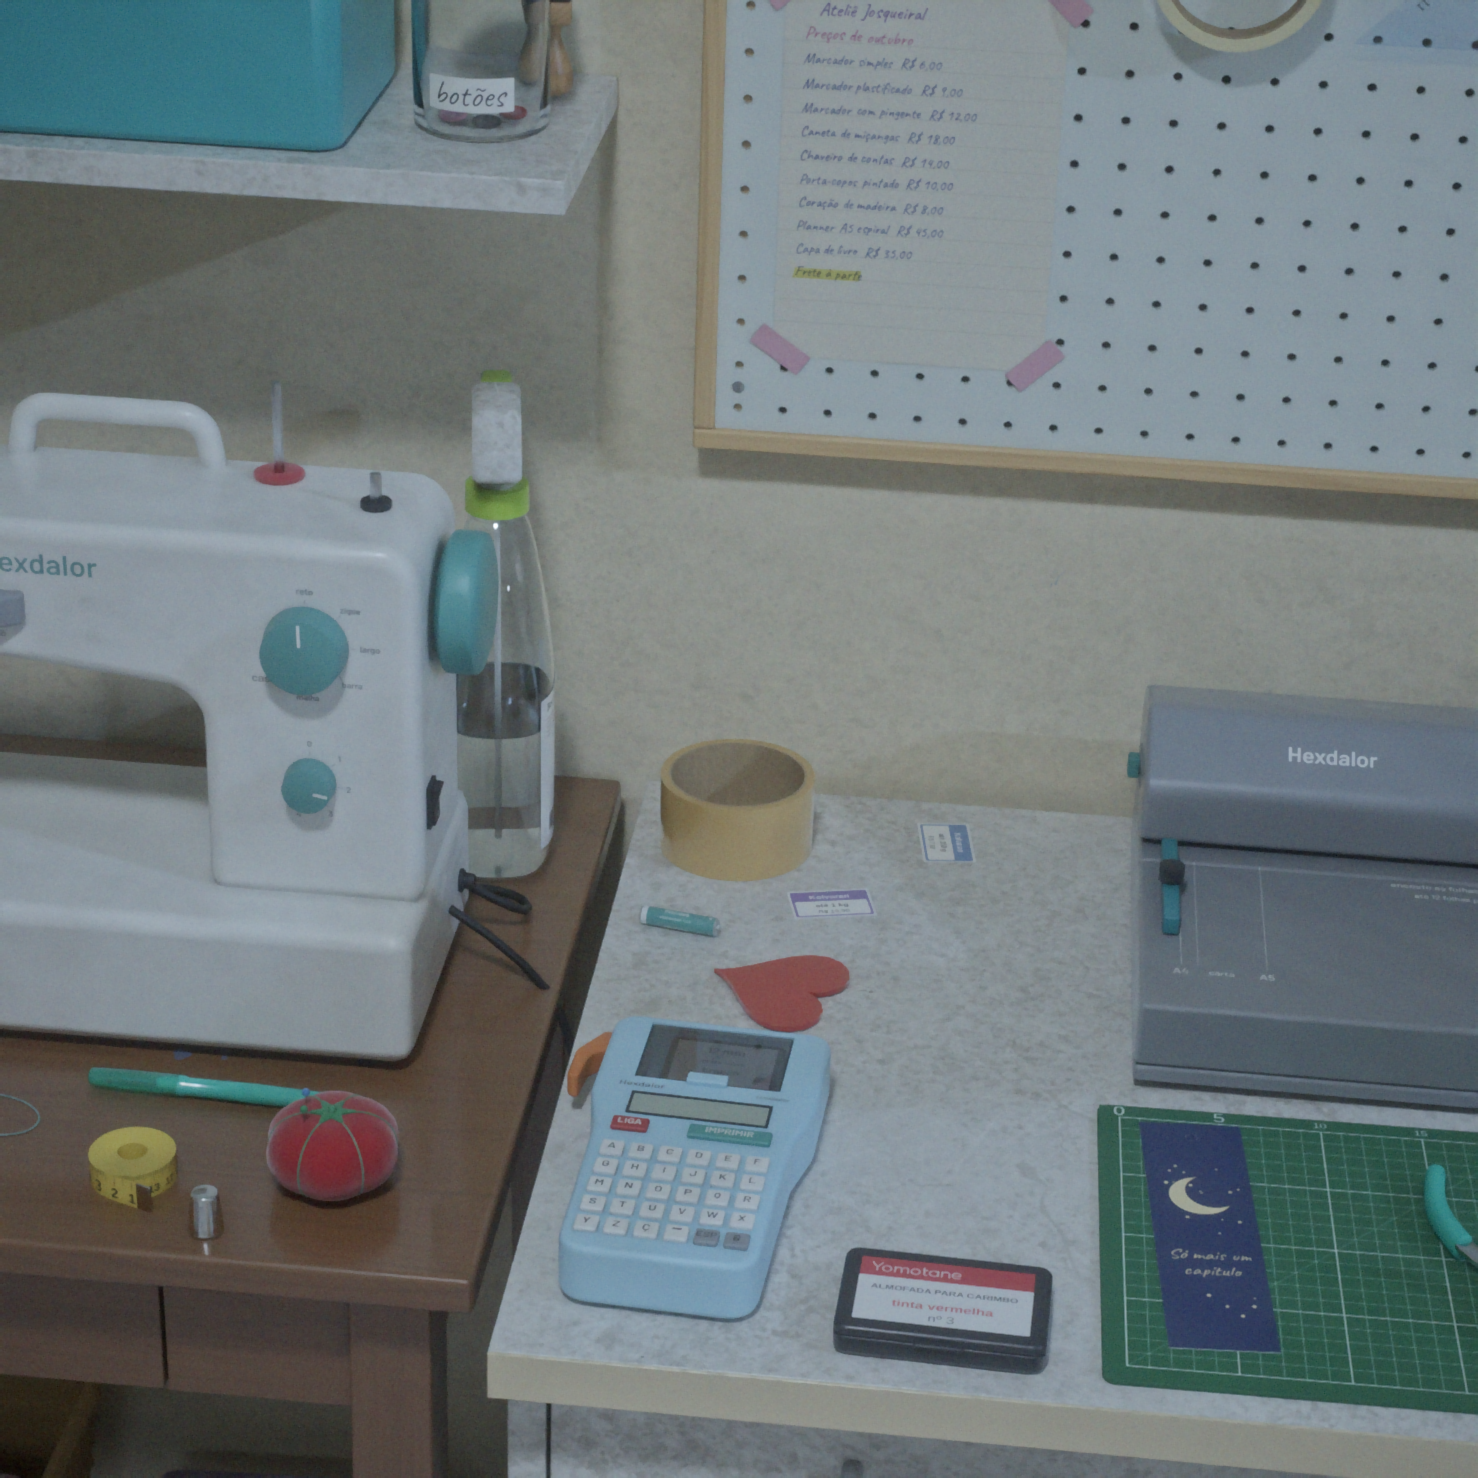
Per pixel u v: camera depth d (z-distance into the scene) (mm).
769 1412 1444
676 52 1748
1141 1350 1457
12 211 1829
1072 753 1913
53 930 1620
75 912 1620
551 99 1711
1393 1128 1621
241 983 1622
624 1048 1608
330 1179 1521
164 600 1569
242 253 1826
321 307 1836
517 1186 2016
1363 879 1745
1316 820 1751
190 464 1631
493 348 1836
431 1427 1565
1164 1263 1515
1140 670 1884
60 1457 2032
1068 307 1764
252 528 1563
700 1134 1539
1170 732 1768
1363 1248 1531
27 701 1971
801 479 1852
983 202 1742
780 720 1923
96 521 1565
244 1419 2206
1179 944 1679
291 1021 1630
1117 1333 1468
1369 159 1710
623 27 1745
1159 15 1688
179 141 1620
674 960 1750
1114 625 1873
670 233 1794
